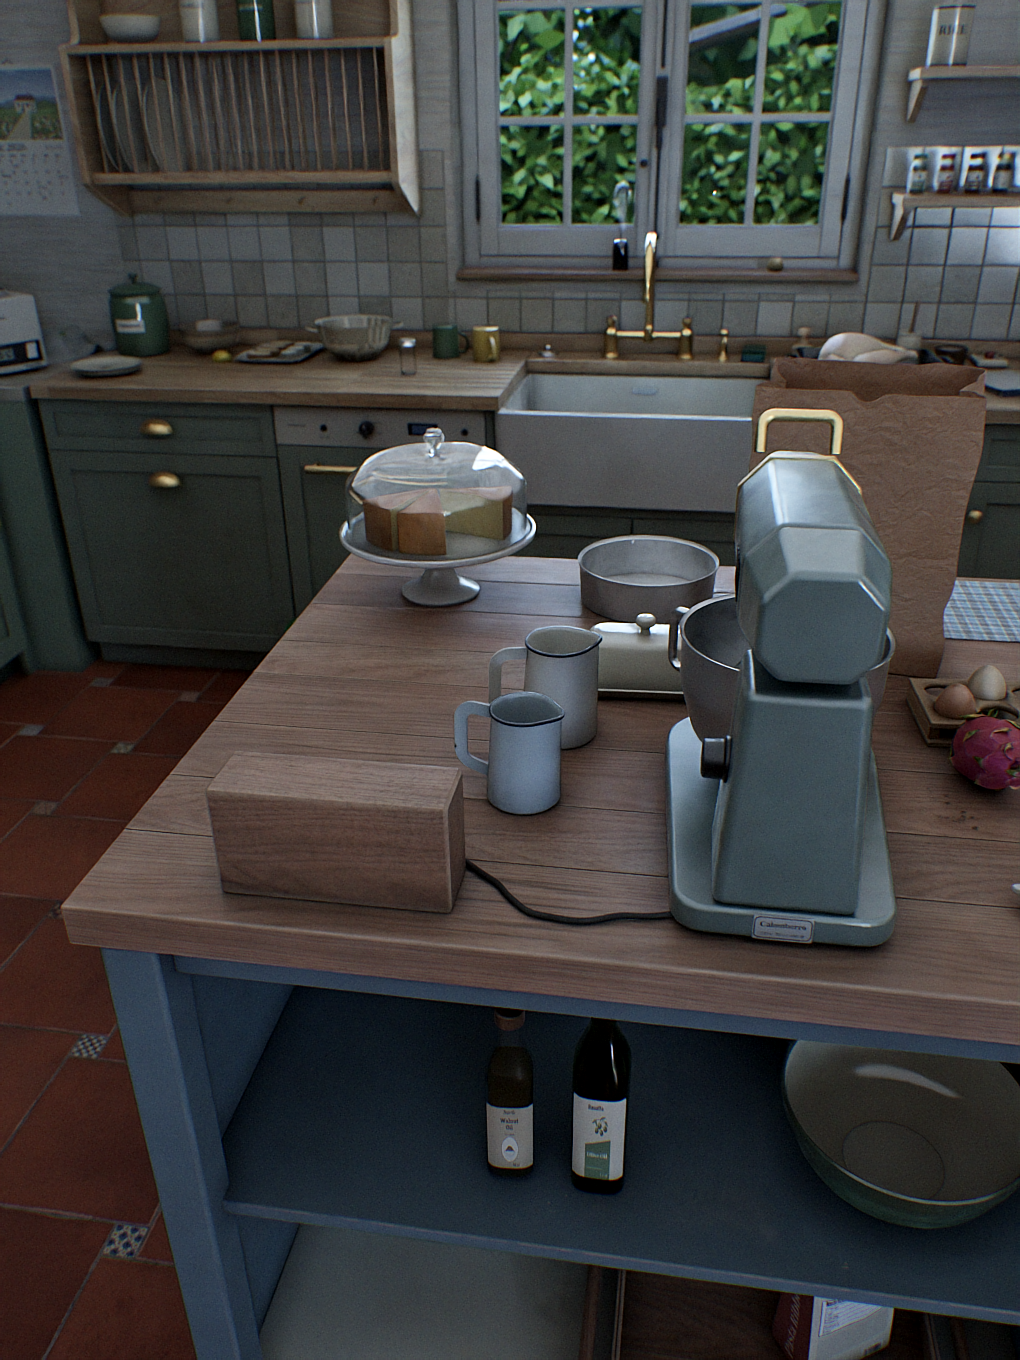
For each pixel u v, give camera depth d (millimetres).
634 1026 1451
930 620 1356
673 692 1335
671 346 3359
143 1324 1603
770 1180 1239
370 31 3113
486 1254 1570
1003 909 989
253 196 3357
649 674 1348
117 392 3051
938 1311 1116
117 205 3352
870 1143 1272
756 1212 1203
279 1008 1472
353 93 3211
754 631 826
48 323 3681
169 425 3095
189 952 1010
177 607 3374
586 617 1578
